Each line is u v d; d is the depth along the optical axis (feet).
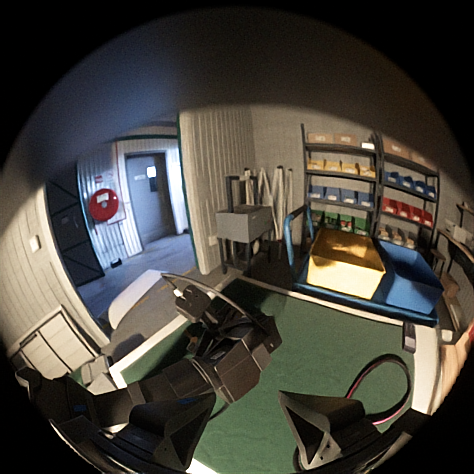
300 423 0.173
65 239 4.830
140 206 9.803
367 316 1.171
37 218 1.249
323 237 2.797
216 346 0.571
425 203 2.960
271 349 0.583
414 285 0.986
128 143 6.719
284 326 1.301
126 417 0.196
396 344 0.746
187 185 5.063
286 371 0.909
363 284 1.494
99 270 6.664
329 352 0.967
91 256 6.160
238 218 4.946
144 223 10.440
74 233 5.147
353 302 1.540
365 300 1.451
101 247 7.332
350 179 5.430
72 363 1.890
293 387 0.782
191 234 6.251
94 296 5.314
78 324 2.462
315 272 1.871
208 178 5.534
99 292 5.615
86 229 5.580
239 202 7.542
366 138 3.903
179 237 11.663
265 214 5.731
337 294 1.654
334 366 0.842
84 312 2.646
